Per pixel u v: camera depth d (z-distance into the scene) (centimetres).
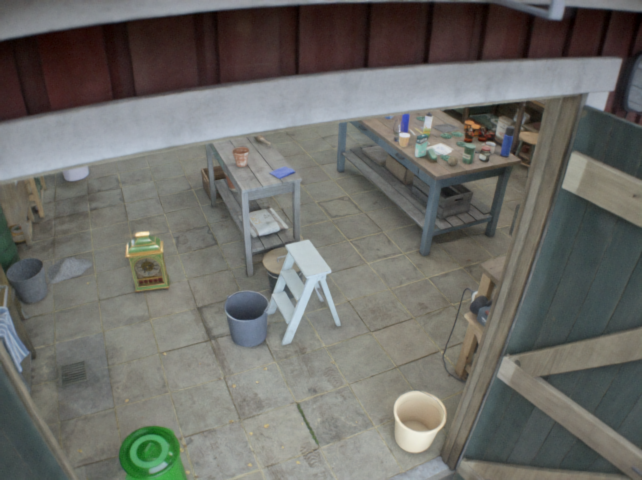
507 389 199.0
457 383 314.0
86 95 85.6
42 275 359.2
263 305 342.3
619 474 163.6
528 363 181.8
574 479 179.7
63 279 385.9
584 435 169.3
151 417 285.8
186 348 333.0
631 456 154.4
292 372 319.7
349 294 383.4
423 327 355.7
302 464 265.3
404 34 105.8
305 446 274.9
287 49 99.1
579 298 157.4
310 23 96.1
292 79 98.7
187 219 463.1
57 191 503.2
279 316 361.9
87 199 490.1
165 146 95.3
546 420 186.4
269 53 96.2
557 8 58.8
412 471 261.9
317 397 303.8
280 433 281.7
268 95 98.5
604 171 133.3
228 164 380.1
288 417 291.1
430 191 393.1
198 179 526.8
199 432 279.5
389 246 436.0
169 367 318.6
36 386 297.6
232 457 267.1
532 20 118.5
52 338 333.1
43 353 321.0
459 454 251.6
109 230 445.4
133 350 328.9
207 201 490.4
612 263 143.5
